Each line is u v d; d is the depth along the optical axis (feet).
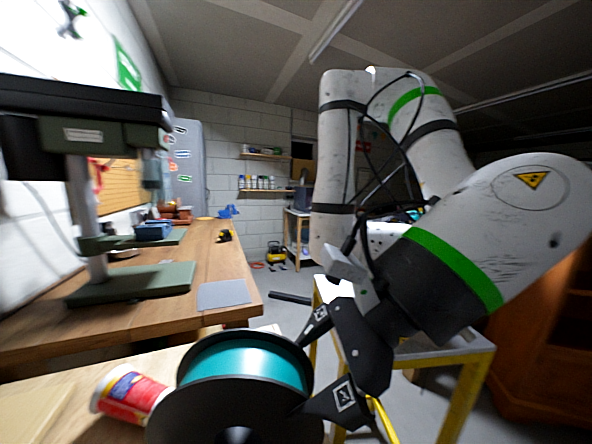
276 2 3.520
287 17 3.861
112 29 2.976
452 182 0.926
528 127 9.155
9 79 1.116
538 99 6.419
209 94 7.411
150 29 4.173
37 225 1.662
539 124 8.657
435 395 3.419
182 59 5.310
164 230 1.755
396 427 2.925
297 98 7.855
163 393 0.889
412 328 0.538
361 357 0.530
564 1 3.054
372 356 0.513
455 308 0.455
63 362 1.829
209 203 8.330
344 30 4.152
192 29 4.205
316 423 0.625
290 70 5.840
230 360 0.657
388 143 11.606
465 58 4.744
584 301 3.159
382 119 1.546
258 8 3.657
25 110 1.203
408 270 0.521
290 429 0.621
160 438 0.584
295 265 9.444
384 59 5.066
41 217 1.708
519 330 3.022
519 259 0.419
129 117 1.419
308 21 3.947
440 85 6.130
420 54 4.754
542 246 0.410
